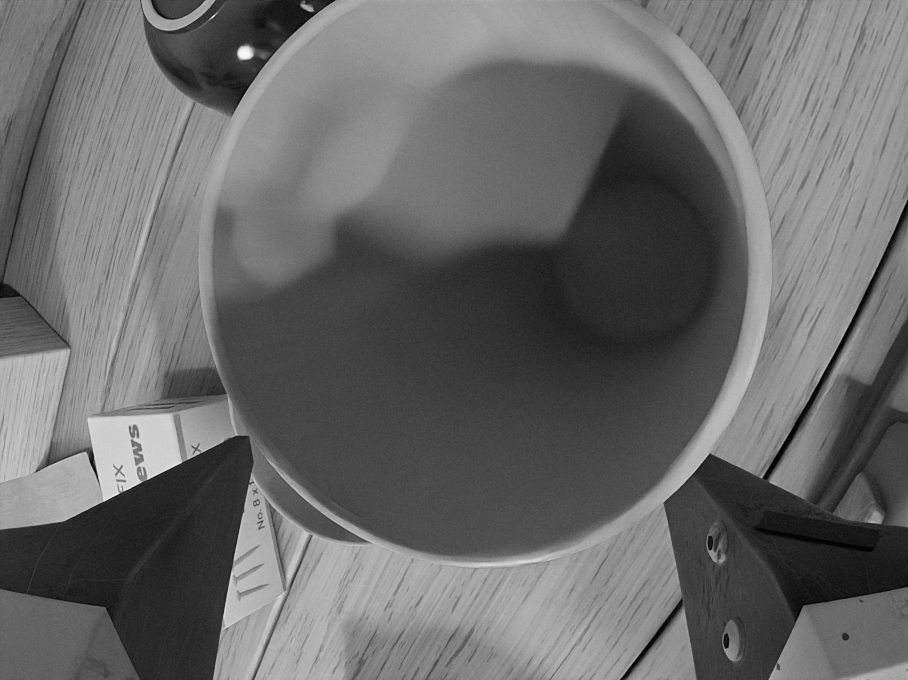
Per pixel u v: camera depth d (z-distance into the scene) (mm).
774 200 216
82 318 361
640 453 113
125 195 336
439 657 288
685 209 218
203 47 232
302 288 138
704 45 218
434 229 175
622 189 227
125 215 337
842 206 206
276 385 125
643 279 228
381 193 153
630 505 92
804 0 201
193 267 320
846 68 199
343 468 121
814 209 211
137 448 279
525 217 213
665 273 225
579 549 96
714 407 86
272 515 316
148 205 329
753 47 211
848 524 86
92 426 291
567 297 238
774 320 221
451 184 172
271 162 123
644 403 149
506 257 210
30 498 405
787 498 97
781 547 82
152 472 276
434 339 170
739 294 96
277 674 330
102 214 345
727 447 231
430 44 119
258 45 232
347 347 145
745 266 89
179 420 271
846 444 214
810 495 220
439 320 175
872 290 207
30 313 374
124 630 71
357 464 124
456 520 114
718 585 94
